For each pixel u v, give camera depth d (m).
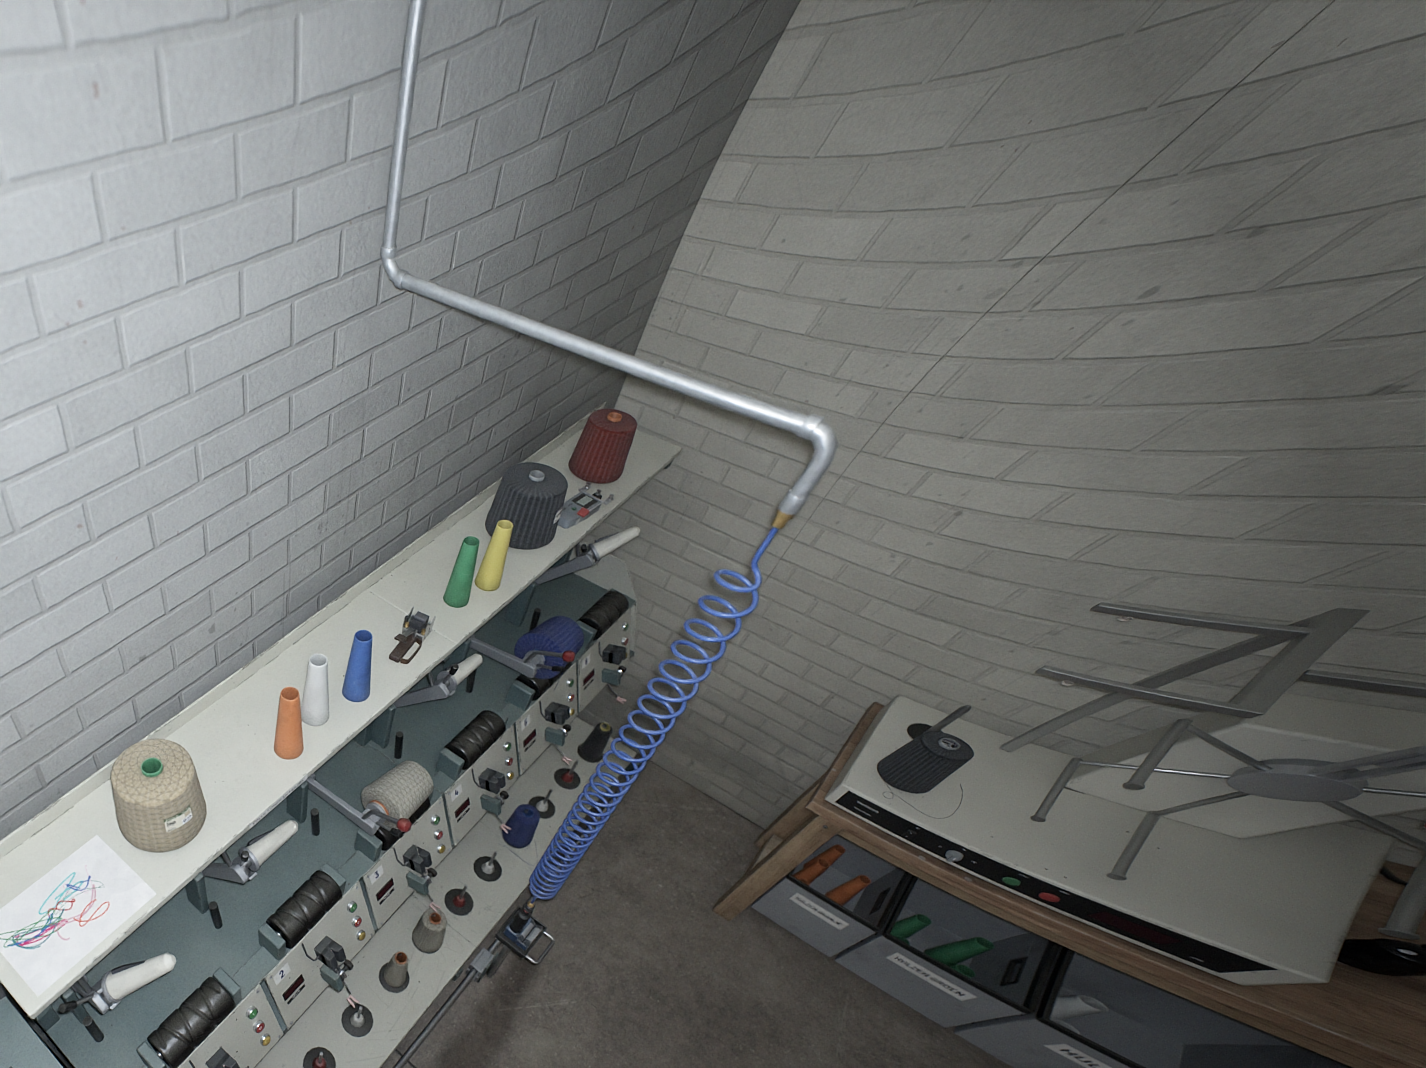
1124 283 1.821
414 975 2.375
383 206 1.190
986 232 1.855
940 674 2.326
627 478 2.068
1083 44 1.751
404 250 1.286
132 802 1.194
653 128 1.688
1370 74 1.693
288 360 1.225
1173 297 1.812
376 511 1.720
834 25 1.861
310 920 1.723
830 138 1.907
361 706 1.533
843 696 2.546
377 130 1.099
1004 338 1.905
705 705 2.941
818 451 0.951
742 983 2.683
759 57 1.880
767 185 1.987
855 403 2.085
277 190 1.024
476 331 1.605
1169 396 1.867
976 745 2.245
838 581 2.352
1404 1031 1.955
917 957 2.404
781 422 0.958
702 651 1.264
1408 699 2.019
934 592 2.215
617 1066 2.498
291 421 1.316
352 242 1.183
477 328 1.601
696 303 2.192
